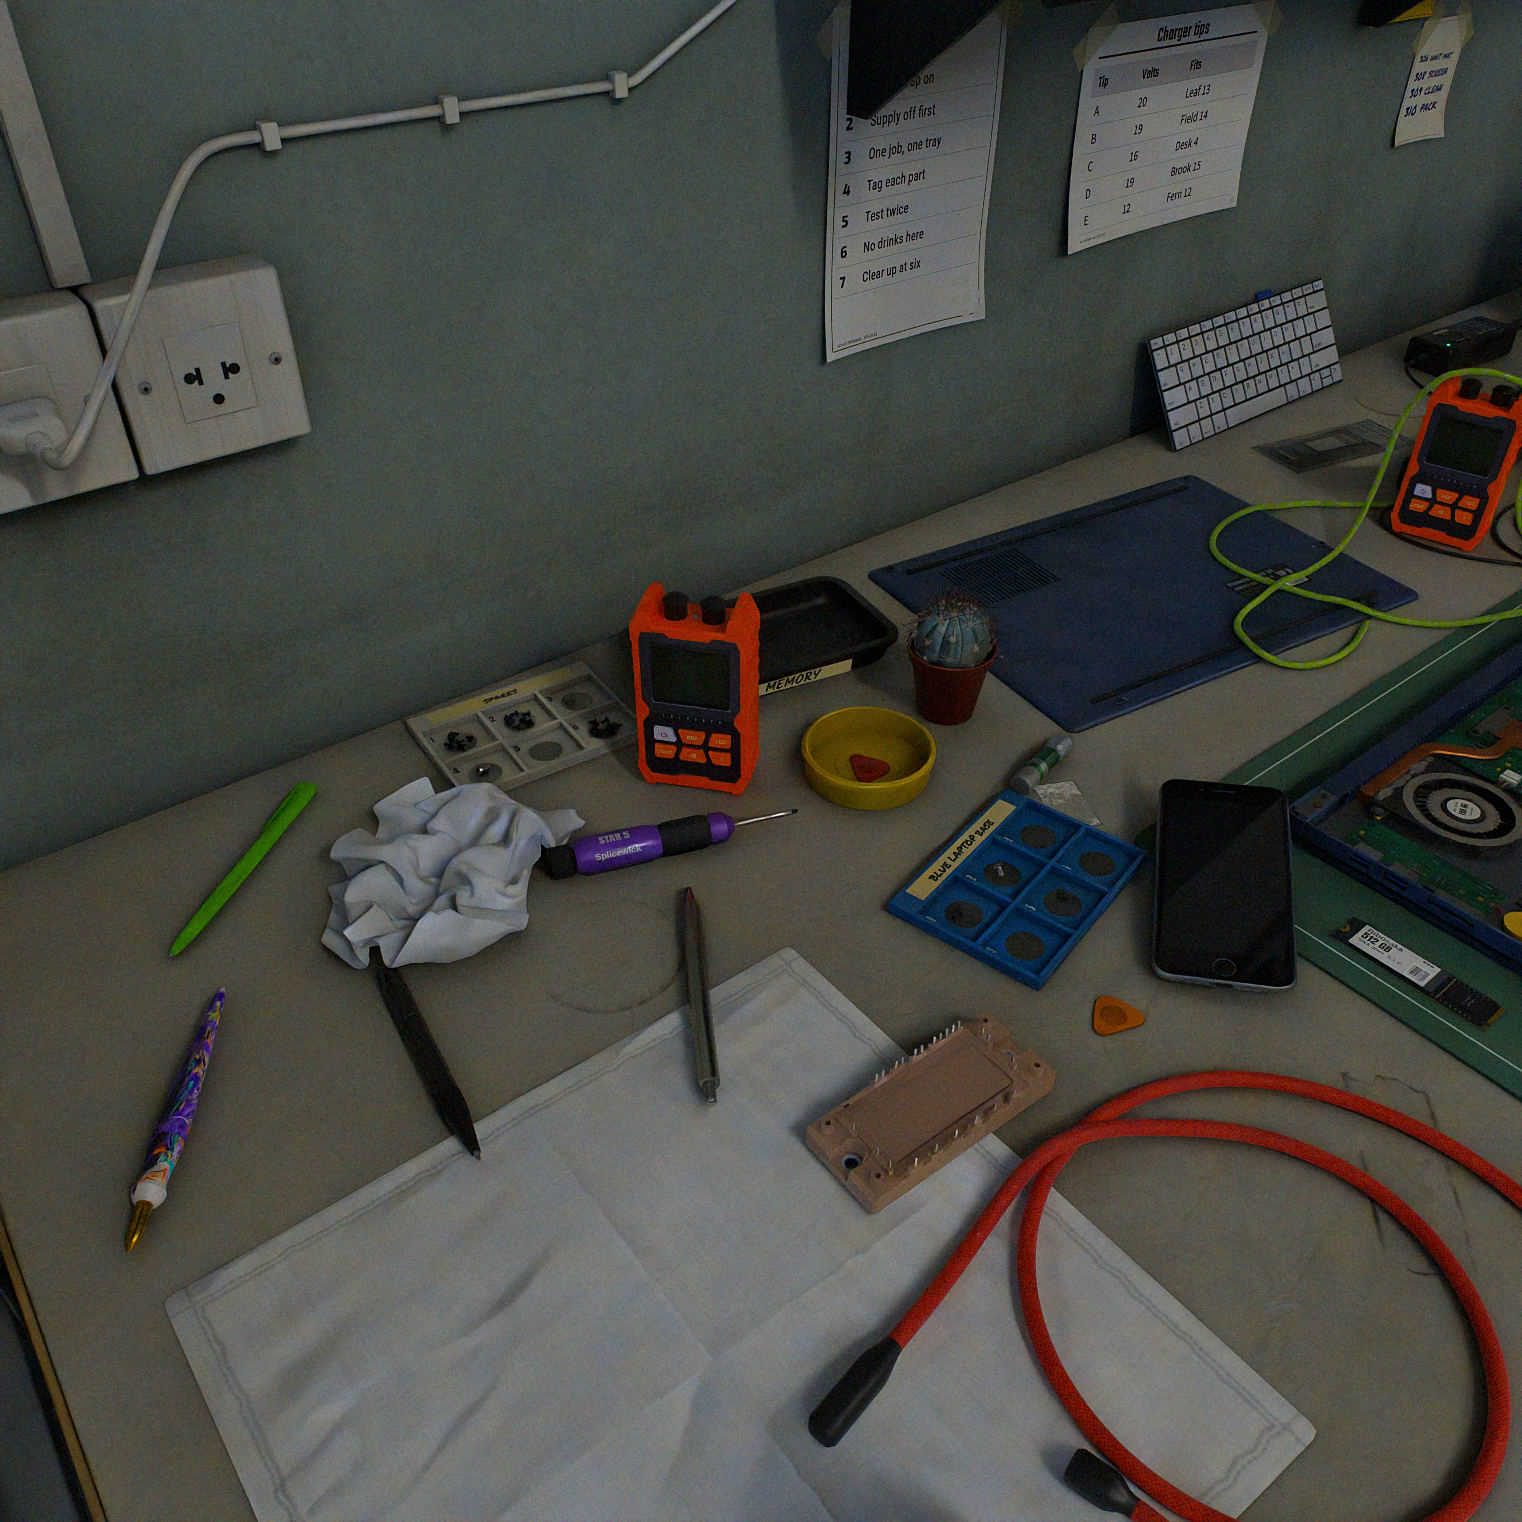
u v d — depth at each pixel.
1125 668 0.848
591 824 0.730
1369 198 1.207
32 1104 0.579
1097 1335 0.496
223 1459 0.460
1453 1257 0.515
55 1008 0.622
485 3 0.642
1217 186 1.056
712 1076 0.576
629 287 0.771
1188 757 0.780
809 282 0.852
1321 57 1.062
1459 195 1.303
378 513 0.743
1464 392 0.935
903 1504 0.448
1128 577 0.941
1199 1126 0.563
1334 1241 0.528
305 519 0.718
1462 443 0.948
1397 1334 0.498
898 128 0.832
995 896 0.676
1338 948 0.654
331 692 0.783
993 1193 0.543
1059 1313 0.502
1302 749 0.783
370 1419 0.470
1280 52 1.027
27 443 0.553
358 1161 0.556
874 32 0.745
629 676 0.845
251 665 0.741
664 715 0.726
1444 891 0.666
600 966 0.645
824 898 0.684
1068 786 0.757
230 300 0.608
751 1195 0.543
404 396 0.718
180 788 0.752
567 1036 0.610
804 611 0.900
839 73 0.785
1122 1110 0.572
